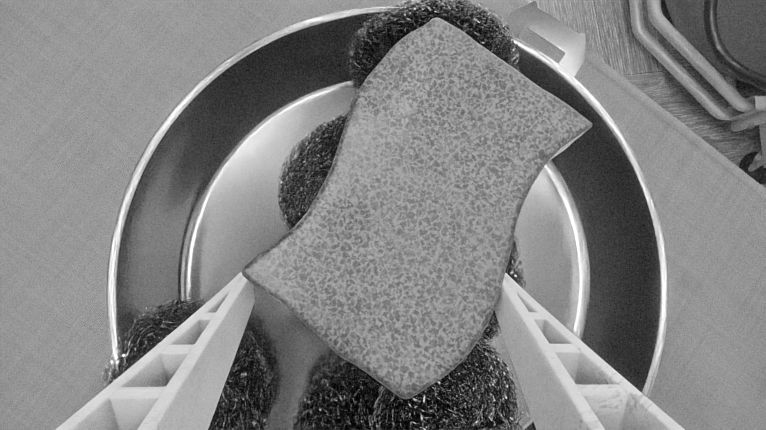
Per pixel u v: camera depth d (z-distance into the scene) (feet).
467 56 0.506
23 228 0.921
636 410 0.309
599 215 0.969
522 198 0.476
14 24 0.951
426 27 0.512
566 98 0.896
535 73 0.894
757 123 3.340
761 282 1.076
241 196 0.949
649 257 0.877
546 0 3.668
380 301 0.447
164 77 0.974
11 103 0.938
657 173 1.072
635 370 0.862
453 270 0.454
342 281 0.450
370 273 0.454
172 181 0.849
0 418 0.890
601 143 0.900
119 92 0.962
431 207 0.472
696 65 3.301
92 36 0.965
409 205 0.469
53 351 0.909
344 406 0.799
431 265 0.456
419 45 0.507
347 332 0.443
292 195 0.863
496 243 0.469
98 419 0.296
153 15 0.982
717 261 1.069
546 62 0.865
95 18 0.969
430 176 0.475
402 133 0.483
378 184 0.472
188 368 0.335
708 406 1.039
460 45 0.509
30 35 0.953
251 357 0.827
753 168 3.571
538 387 0.369
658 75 3.715
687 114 3.714
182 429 0.319
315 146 0.853
